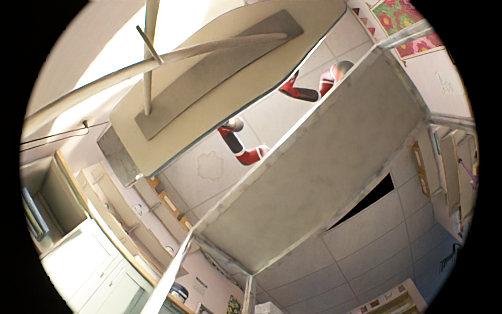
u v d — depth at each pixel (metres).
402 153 0.717
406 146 0.706
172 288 1.350
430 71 1.186
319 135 0.775
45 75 0.428
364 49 1.805
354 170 0.800
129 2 0.456
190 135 0.771
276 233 0.918
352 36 1.778
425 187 1.961
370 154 0.773
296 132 0.744
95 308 0.651
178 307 1.130
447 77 1.016
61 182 0.913
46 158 0.821
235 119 1.090
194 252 2.526
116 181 1.986
